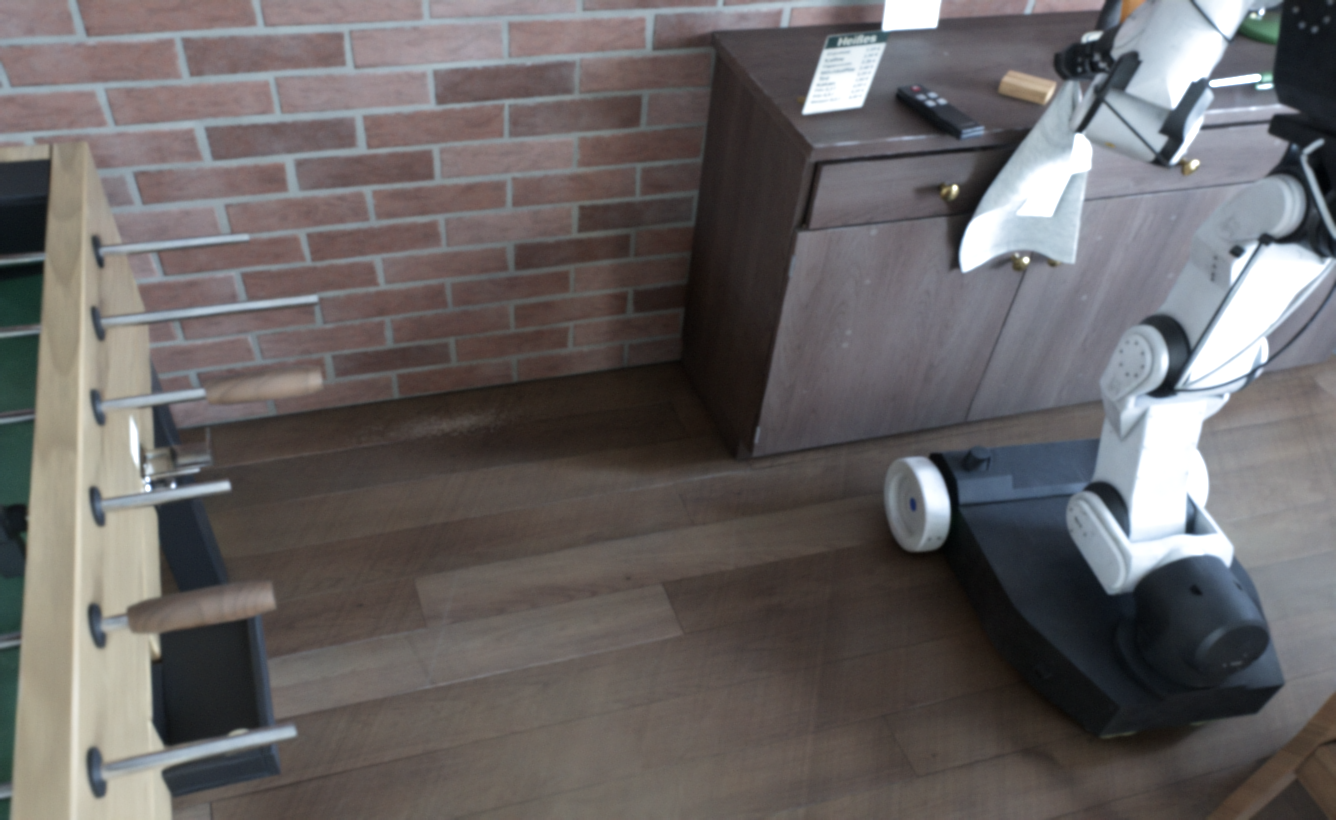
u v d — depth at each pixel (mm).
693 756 1866
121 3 1691
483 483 2288
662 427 2454
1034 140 1826
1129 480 1882
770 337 2072
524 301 2360
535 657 1986
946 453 2155
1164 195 2078
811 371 2147
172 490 1053
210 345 2200
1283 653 2126
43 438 1039
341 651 1964
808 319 2037
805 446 2318
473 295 2306
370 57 1866
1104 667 1860
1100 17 2095
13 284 1397
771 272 2007
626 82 2046
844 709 1957
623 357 2571
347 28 1823
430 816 1753
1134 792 1882
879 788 1850
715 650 2028
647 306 2471
